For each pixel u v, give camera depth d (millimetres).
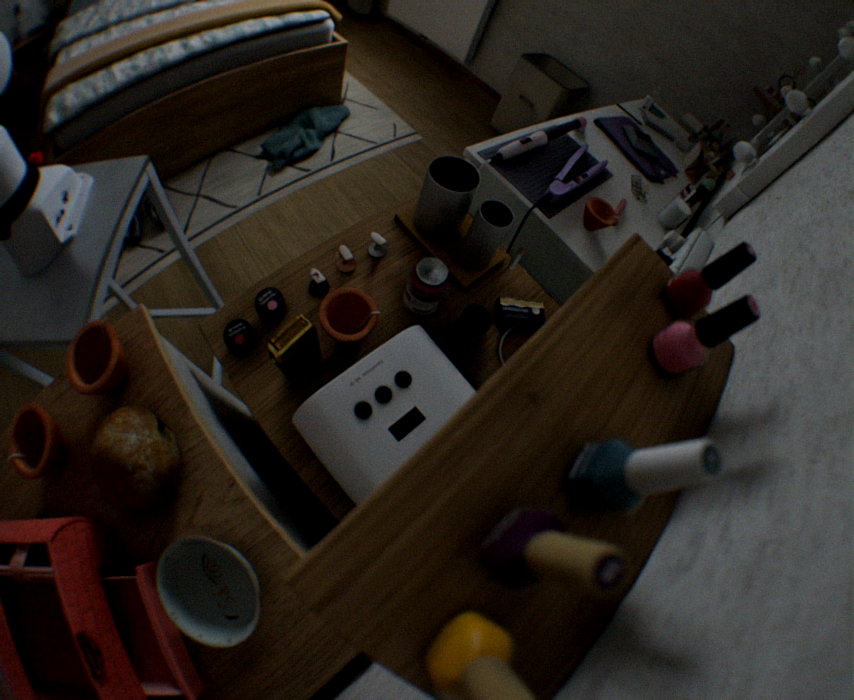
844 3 717
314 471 365
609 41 1557
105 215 320
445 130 1871
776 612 76
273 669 177
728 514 139
